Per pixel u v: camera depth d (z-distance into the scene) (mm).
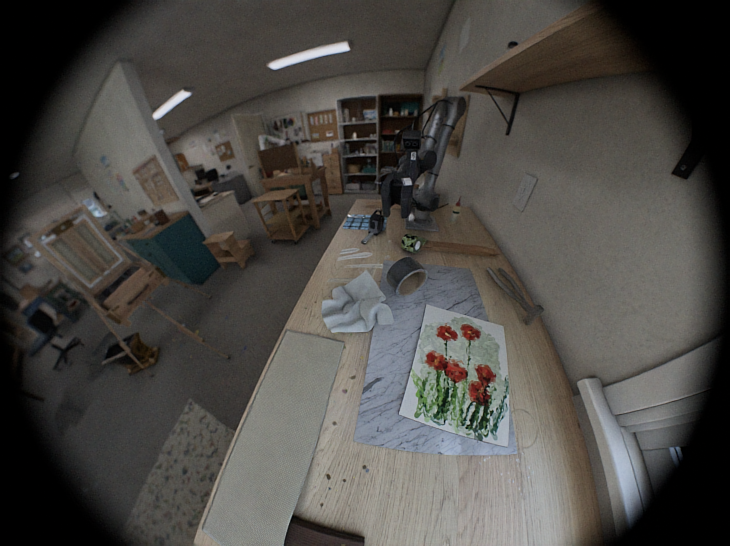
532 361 273
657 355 87
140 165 1102
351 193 3743
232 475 168
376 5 698
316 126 3007
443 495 153
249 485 160
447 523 125
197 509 433
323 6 678
